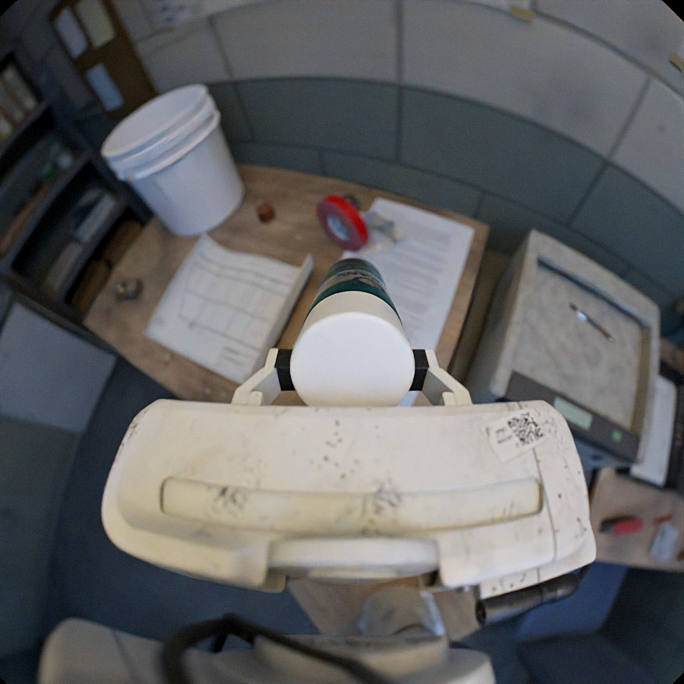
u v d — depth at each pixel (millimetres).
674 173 255
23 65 382
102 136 920
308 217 758
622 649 460
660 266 442
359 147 666
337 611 534
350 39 386
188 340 671
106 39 379
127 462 95
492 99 395
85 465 1388
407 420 117
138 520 77
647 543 403
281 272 703
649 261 459
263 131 719
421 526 87
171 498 92
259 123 692
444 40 323
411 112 511
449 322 620
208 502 93
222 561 67
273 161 830
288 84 540
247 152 826
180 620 1041
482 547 76
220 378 632
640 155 289
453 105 451
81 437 1454
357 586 555
